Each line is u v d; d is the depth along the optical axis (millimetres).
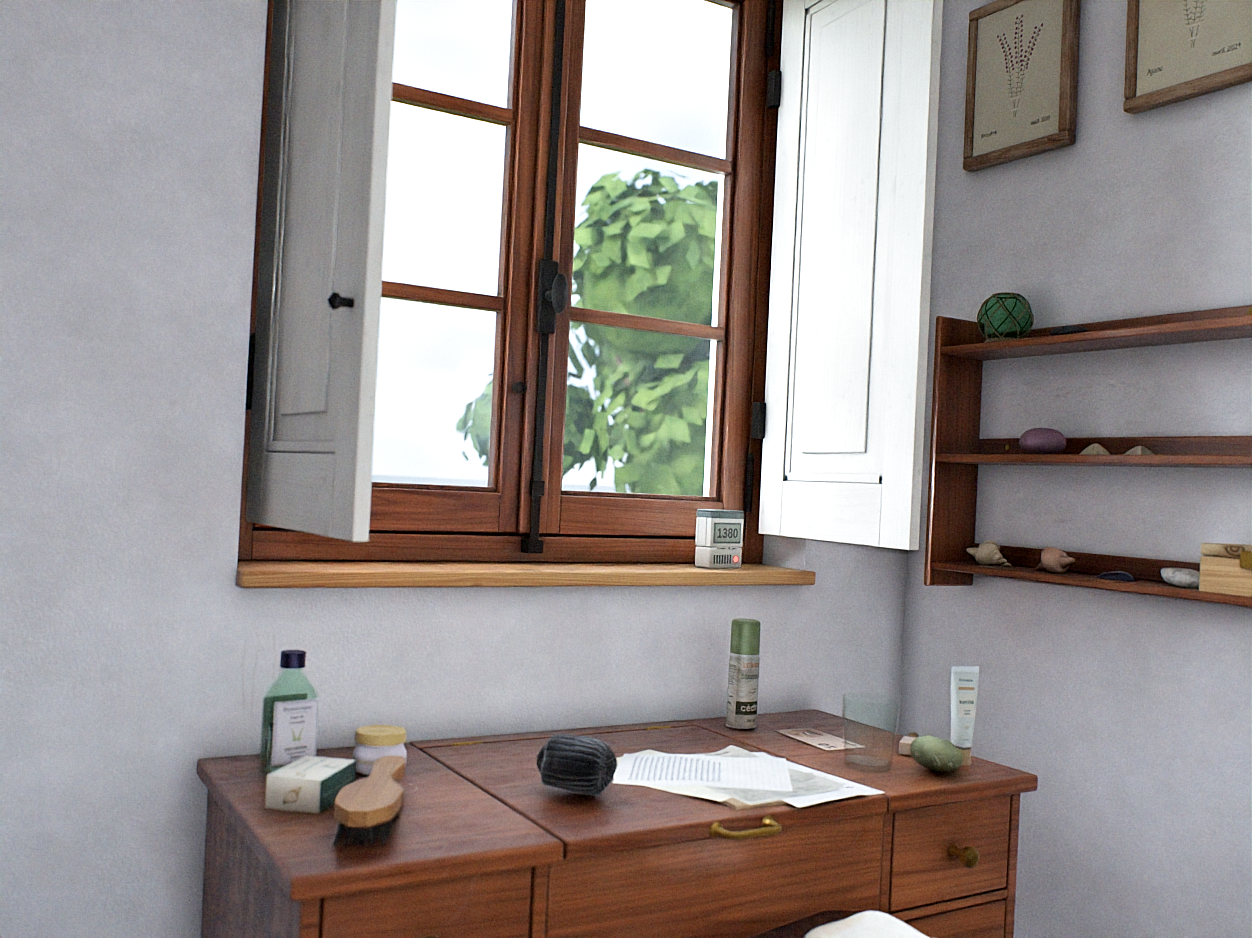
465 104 1650
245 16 1369
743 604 1777
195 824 1356
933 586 1904
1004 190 1812
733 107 1902
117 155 1298
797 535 1784
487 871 1059
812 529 1750
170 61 1326
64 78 1268
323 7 1302
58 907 1279
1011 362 1784
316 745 1311
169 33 1325
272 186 1423
